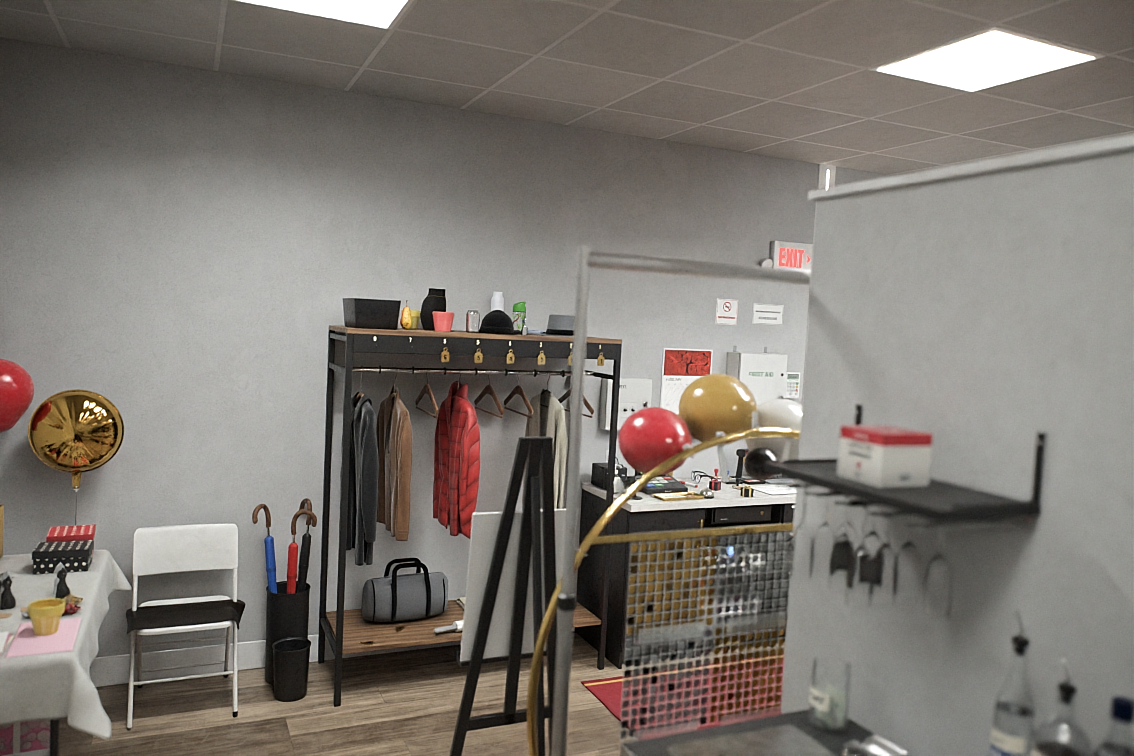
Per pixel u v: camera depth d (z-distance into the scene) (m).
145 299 3.951
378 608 4.205
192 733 3.600
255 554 4.243
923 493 1.666
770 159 5.334
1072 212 1.572
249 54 3.711
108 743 3.486
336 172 4.259
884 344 1.988
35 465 3.821
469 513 4.128
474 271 4.596
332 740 3.600
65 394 3.657
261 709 3.844
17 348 3.758
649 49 3.371
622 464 4.811
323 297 4.280
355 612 4.393
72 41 3.651
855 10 2.858
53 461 3.633
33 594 3.099
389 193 4.375
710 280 5.221
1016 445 1.668
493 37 3.321
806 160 5.401
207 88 3.988
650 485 4.736
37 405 3.806
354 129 4.278
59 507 3.873
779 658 2.641
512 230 4.667
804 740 1.899
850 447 1.789
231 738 3.575
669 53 3.409
